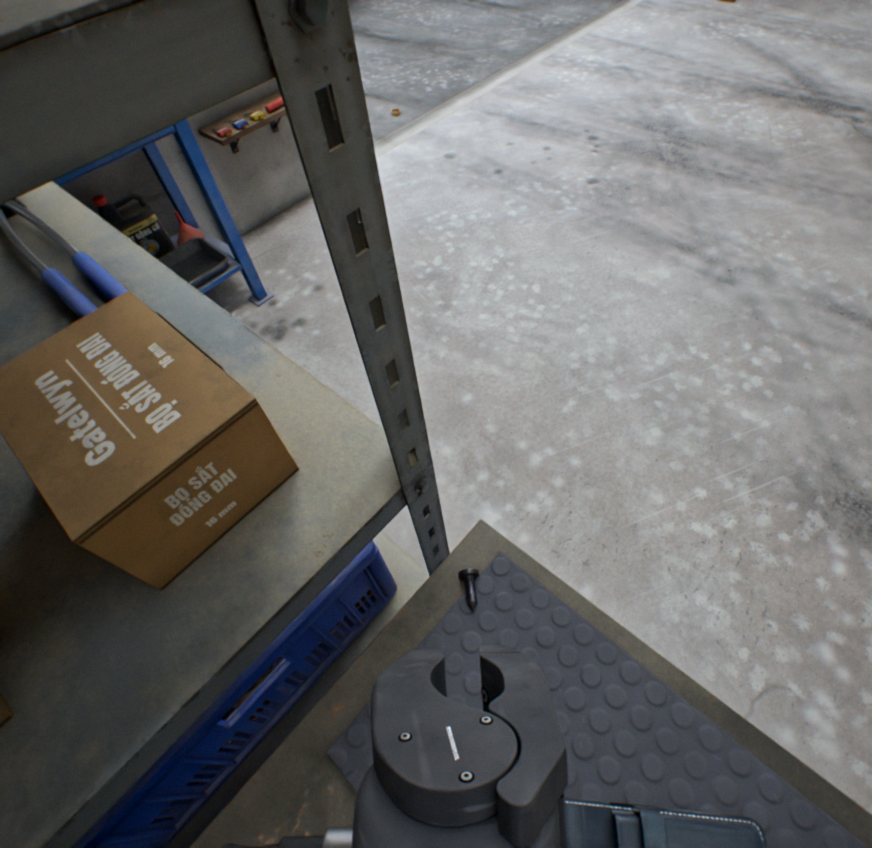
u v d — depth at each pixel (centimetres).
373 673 42.2
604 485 144.3
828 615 119.1
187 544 37.0
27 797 30.3
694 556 130.2
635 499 141.0
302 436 44.9
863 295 180.4
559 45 343.6
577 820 34.8
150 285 60.1
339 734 39.7
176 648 34.9
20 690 34.1
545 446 153.6
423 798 13.9
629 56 323.2
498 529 139.1
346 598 62.6
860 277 186.0
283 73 16.7
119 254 64.7
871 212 208.4
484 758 15.0
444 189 244.5
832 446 145.6
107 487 31.3
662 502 139.7
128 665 34.5
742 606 122.0
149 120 14.7
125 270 62.4
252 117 195.4
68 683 34.1
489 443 155.9
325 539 38.9
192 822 60.3
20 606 37.6
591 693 39.6
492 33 367.8
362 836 14.0
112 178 183.3
